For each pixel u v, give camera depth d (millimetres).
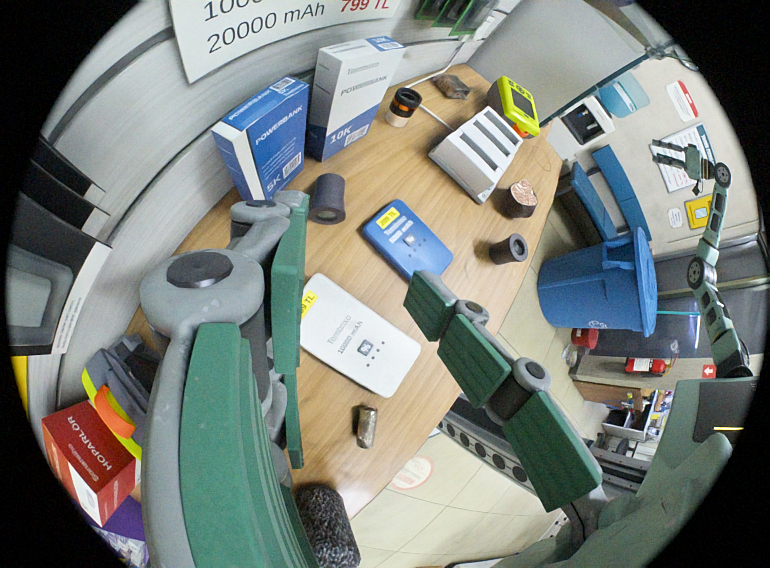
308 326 213
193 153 123
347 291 244
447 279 283
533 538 1475
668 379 703
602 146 1125
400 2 108
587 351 1527
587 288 1129
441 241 272
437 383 265
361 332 228
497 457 501
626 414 1962
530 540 1455
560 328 1632
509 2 151
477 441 591
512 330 1433
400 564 971
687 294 817
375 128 277
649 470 101
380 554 951
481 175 268
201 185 160
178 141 99
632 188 1091
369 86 167
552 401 52
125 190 80
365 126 245
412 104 239
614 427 1750
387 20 131
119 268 110
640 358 1039
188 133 102
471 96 360
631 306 827
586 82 251
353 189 258
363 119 224
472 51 332
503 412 64
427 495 1125
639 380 949
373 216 262
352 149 263
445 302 91
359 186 260
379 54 127
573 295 1240
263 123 118
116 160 58
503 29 262
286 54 109
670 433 103
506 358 70
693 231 746
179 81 60
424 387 259
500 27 260
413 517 1075
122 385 72
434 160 295
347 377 234
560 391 1594
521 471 408
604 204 1504
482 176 268
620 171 1089
